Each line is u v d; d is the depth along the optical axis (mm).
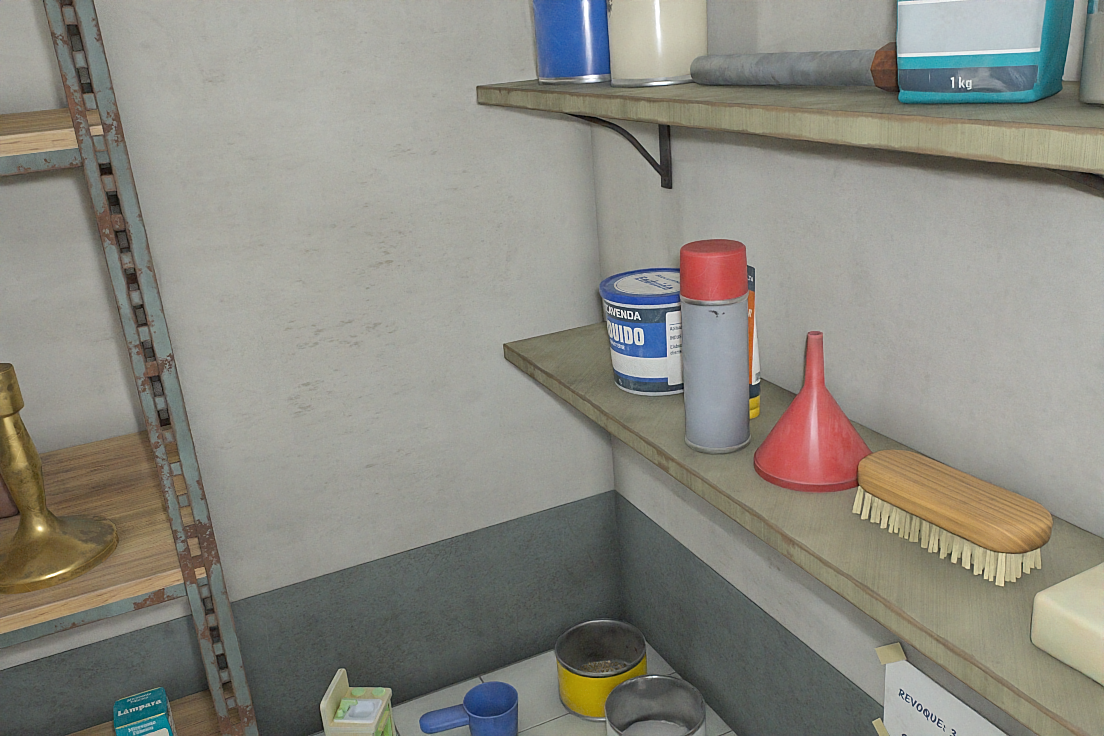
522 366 1273
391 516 1427
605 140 1358
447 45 1272
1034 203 746
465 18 1273
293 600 1395
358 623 1451
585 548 1592
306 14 1189
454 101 1297
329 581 1411
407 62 1257
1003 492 733
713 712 1419
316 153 1239
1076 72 691
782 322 1073
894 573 727
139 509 1023
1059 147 491
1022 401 797
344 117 1242
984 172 782
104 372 1203
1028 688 598
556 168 1387
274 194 1231
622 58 969
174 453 1157
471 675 1565
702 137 1138
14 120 938
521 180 1369
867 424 979
